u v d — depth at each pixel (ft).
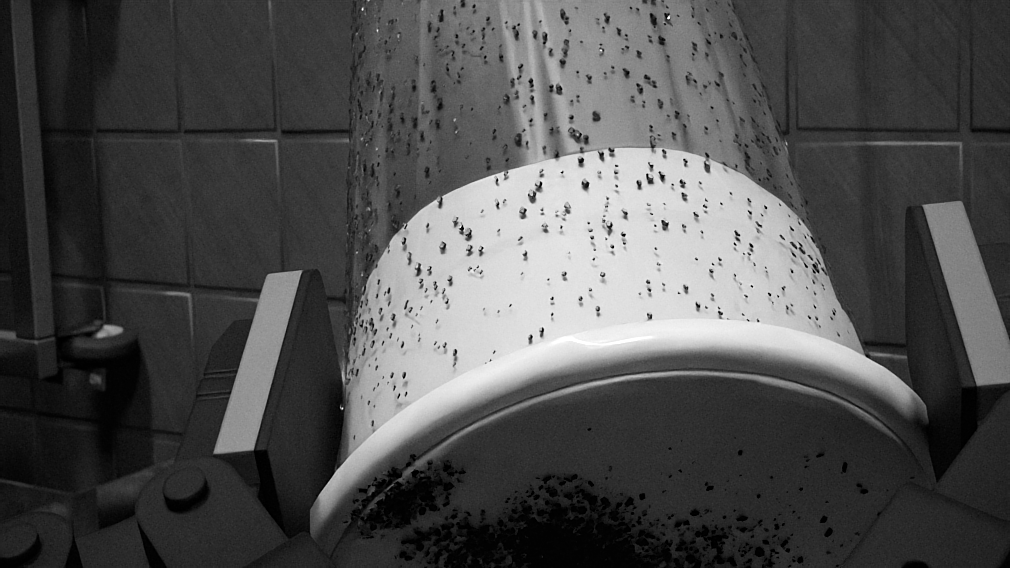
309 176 5.815
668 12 0.765
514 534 0.649
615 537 0.657
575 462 0.622
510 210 0.676
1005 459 0.519
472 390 0.596
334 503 0.632
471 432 0.604
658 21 0.756
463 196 0.696
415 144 0.741
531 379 0.591
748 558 0.680
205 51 6.054
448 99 0.741
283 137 5.877
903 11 4.426
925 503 0.483
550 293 0.636
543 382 0.592
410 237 0.710
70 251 6.667
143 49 6.256
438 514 0.636
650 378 0.594
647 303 0.627
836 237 4.623
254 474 0.595
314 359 0.674
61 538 0.562
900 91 4.459
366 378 0.690
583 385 0.594
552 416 0.602
